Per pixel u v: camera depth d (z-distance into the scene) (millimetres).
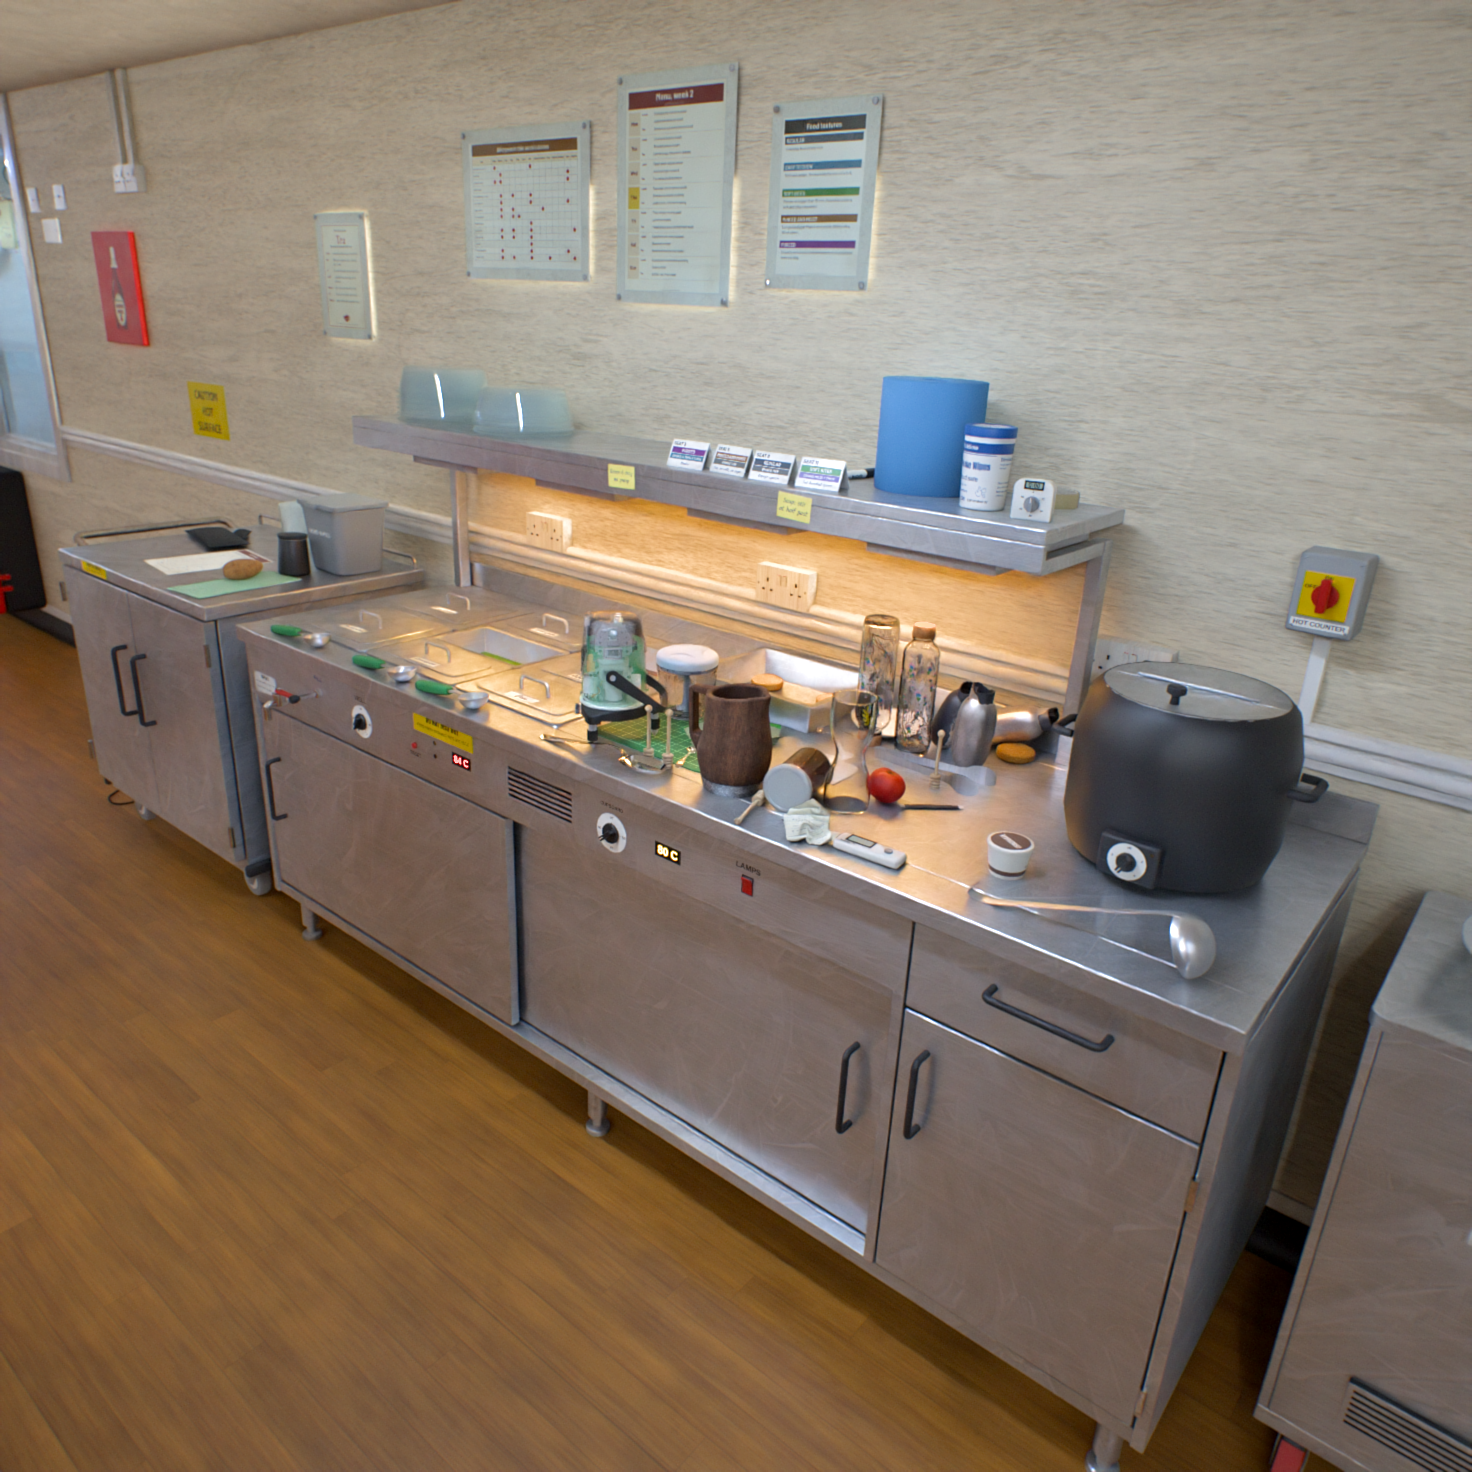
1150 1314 1525
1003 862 1633
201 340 3894
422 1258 2046
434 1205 2166
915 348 2155
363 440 2782
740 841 1776
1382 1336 1517
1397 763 1785
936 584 2257
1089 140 1856
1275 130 1683
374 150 3038
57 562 5283
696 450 2157
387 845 2555
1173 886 1612
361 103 3024
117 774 3442
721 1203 2204
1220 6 1688
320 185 3233
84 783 3903
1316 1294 1564
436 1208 2160
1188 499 1900
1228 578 1891
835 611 2417
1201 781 1536
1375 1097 1442
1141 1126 1459
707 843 1855
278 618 2771
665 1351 1887
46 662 5106
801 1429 1766
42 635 5487
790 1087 1934
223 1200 2154
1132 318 1884
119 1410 1745
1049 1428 1787
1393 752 1774
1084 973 1433
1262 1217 2145
